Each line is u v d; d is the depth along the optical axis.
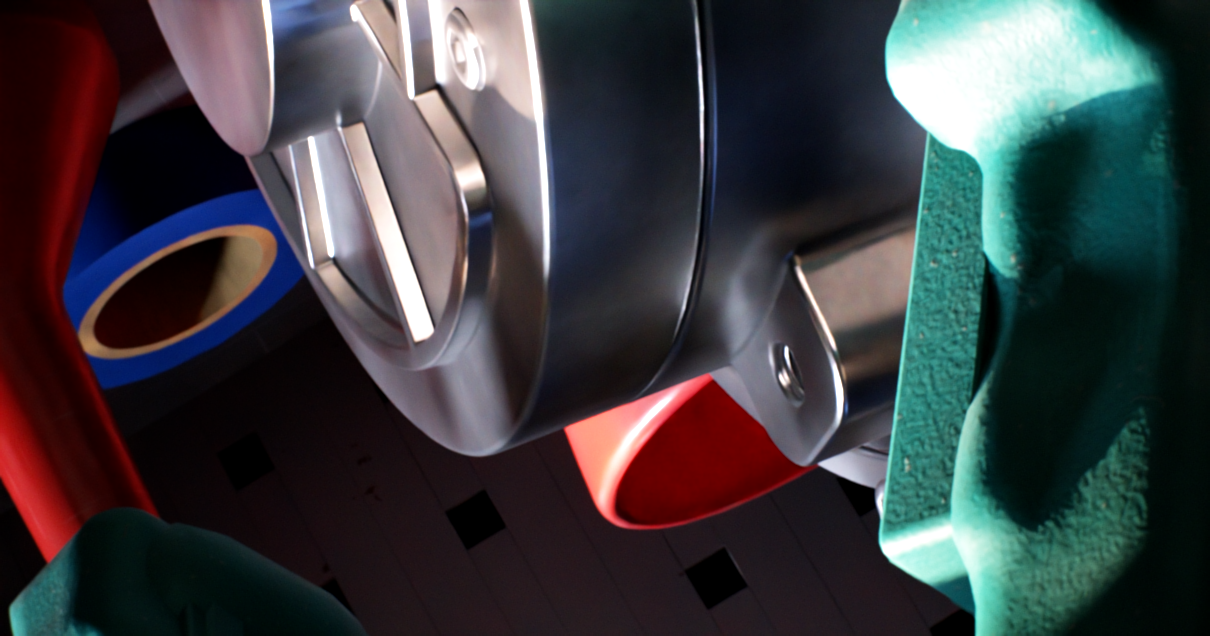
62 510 0.326
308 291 0.505
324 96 0.187
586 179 0.159
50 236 0.343
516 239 0.167
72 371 0.335
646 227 0.165
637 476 0.418
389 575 0.505
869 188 0.174
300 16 0.177
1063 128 0.117
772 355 0.186
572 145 0.156
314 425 0.516
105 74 0.355
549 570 0.502
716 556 0.518
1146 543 0.100
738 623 0.494
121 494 0.328
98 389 0.339
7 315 0.335
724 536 0.500
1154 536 0.100
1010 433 0.108
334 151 0.211
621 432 0.371
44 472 0.328
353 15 0.180
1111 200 0.113
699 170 0.163
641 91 0.156
